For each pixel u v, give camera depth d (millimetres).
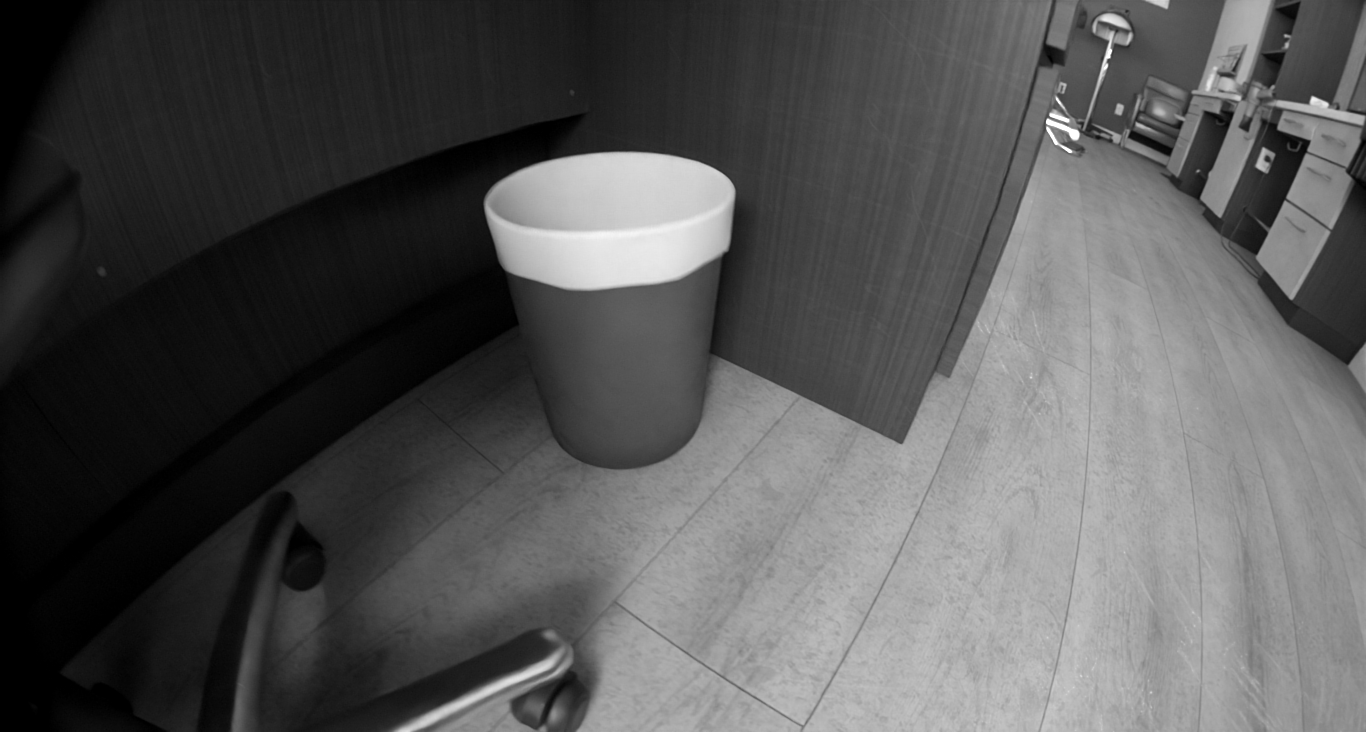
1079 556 489
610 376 440
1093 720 349
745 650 404
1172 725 333
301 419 467
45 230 51
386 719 229
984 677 389
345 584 393
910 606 443
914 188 428
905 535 504
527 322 425
